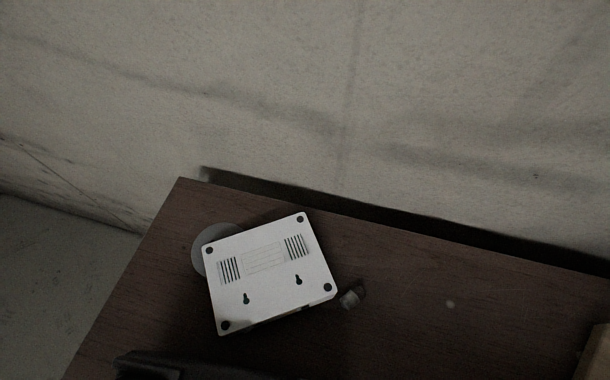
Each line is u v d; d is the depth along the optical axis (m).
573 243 0.372
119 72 0.353
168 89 0.353
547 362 0.286
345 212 0.489
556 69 0.205
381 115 0.288
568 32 0.185
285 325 0.319
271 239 0.342
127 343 0.321
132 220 1.032
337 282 0.339
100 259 1.156
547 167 0.281
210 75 0.312
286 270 0.322
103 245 1.186
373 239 0.362
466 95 0.243
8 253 1.198
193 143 0.445
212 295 0.314
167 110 0.391
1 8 0.320
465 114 0.259
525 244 0.407
